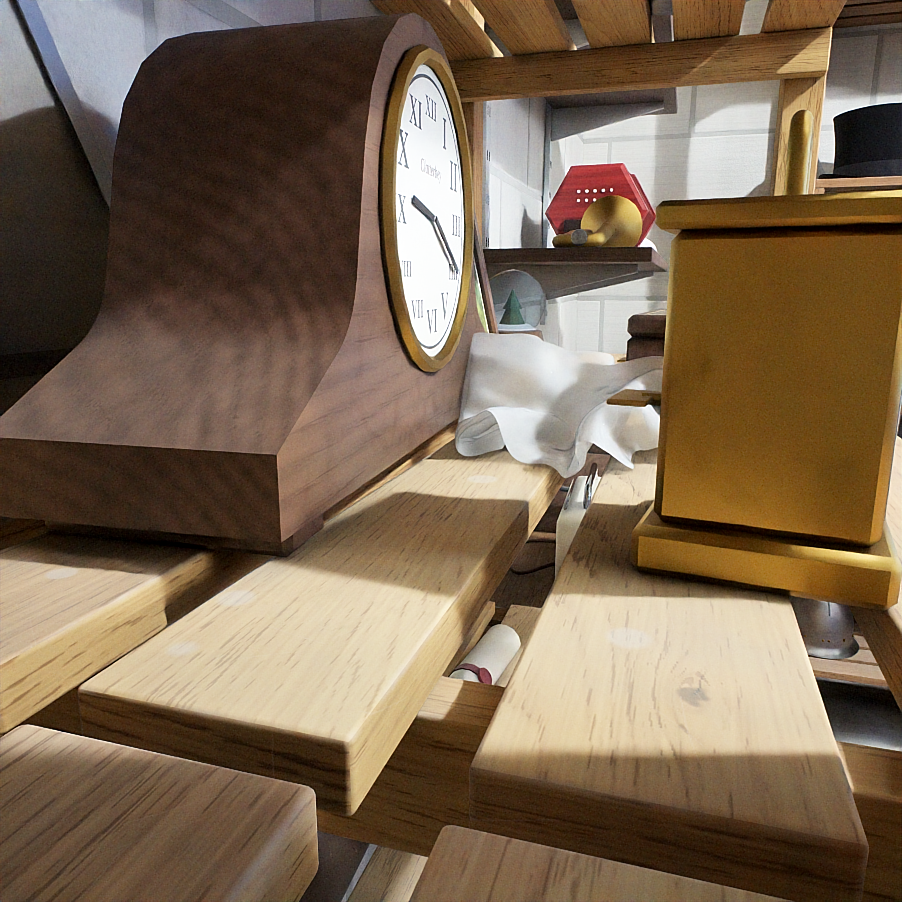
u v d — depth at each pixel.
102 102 0.416
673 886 0.114
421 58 0.320
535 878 0.115
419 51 0.319
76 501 0.245
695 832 0.131
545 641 0.191
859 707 2.036
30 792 0.134
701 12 0.753
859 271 0.198
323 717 0.158
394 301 0.312
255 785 0.136
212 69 0.305
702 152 2.077
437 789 0.197
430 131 0.355
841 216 0.194
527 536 0.319
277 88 0.292
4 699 0.181
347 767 0.151
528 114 1.452
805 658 0.183
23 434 0.247
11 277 0.368
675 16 0.764
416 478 0.352
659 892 0.112
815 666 1.886
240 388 0.253
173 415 0.245
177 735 0.163
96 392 0.262
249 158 0.289
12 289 0.369
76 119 0.393
